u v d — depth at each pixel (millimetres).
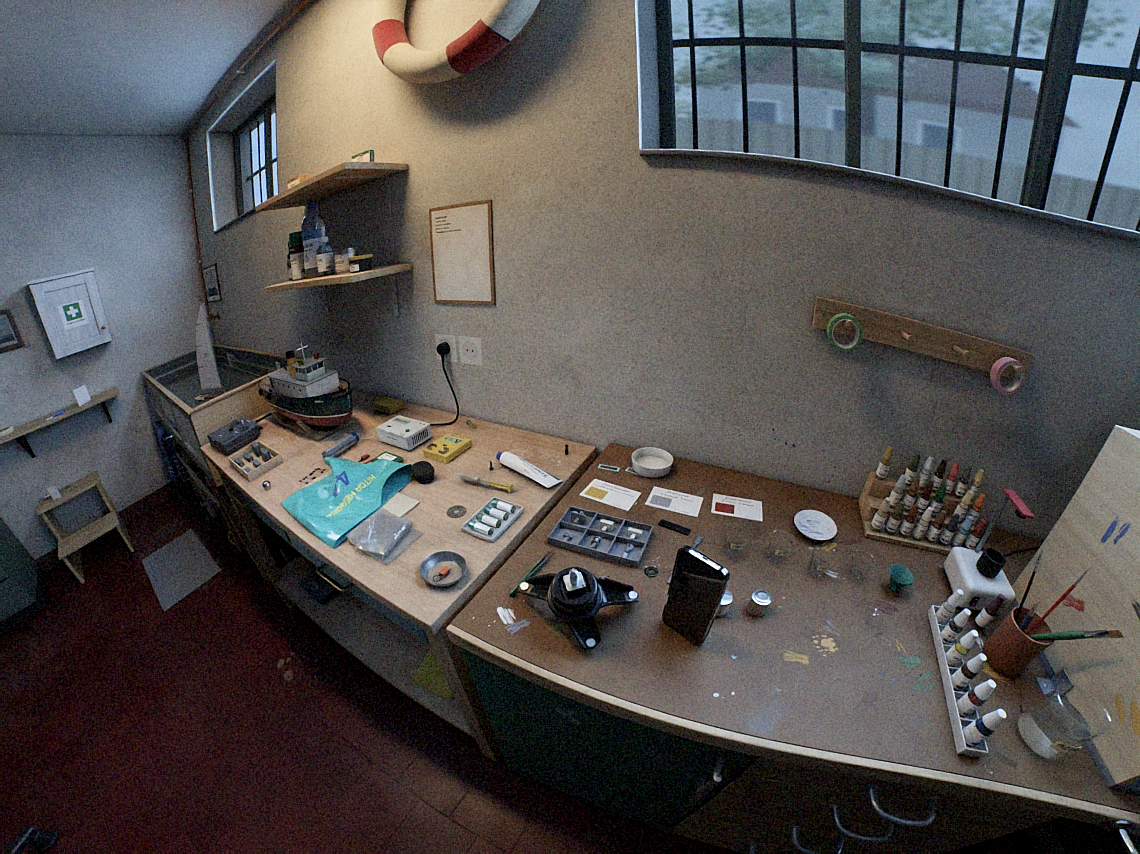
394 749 951
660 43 670
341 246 1186
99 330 1341
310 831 658
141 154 1314
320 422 1045
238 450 1023
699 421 890
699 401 871
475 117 801
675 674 458
